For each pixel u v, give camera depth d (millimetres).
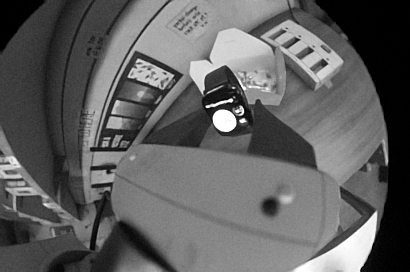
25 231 477
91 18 80
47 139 280
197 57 314
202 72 267
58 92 203
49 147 314
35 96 117
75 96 257
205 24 193
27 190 175
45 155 266
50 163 332
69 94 237
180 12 148
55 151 392
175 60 307
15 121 62
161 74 341
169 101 482
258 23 165
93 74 232
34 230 637
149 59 273
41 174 220
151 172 59
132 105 421
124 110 426
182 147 62
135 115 477
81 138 431
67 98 243
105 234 1431
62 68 152
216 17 168
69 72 178
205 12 151
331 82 82
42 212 548
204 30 214
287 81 188
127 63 260
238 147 317
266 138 51
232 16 159
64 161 448
